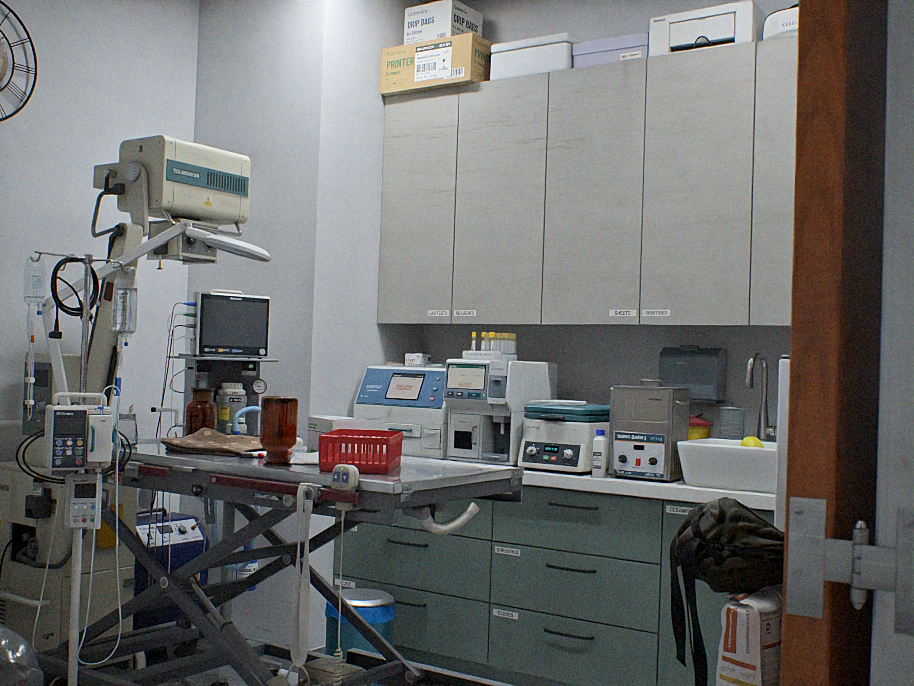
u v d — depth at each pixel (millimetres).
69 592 3537
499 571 3895
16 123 3951
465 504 3992
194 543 4362
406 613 4133
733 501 2146
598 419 3833
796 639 875
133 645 3543
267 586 4326
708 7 3779
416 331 4819
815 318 876
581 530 3708
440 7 4497
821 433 871
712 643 3420
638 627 3571
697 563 2095
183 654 3886
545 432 3850
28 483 3652
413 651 4181
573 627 3712
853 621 958
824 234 875
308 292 4252
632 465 3660
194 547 4360
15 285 3963
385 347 4629
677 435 3640
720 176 3703
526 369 4010
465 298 4307
